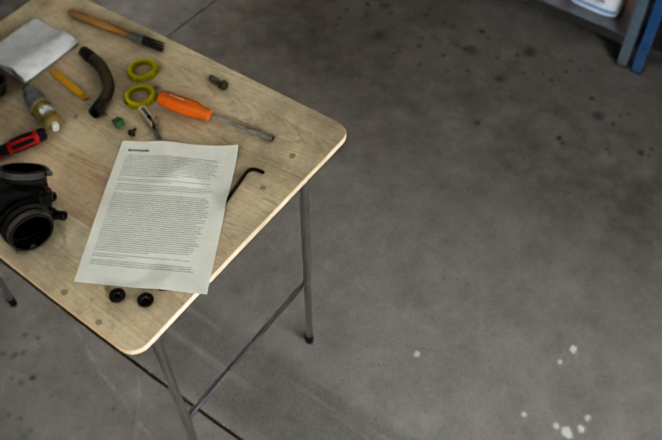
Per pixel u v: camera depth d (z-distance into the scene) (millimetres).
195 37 2585
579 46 2581
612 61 2537
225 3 2702
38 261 1169
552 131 2326
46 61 1442
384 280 1992
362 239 2071
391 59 2518
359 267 2016
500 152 2269
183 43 2565
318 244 2060
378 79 2458
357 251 2047
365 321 1917
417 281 1991
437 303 1950
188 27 2618
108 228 1209
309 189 2175
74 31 1515
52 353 1849
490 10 2693
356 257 2035
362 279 1993
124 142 1323
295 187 1264
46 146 1319
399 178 2203
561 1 2542
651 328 1904
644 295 1966
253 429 1740
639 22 2363
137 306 1123
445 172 2219
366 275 2001
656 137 2320
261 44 2561
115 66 1447
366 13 2669
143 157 1301
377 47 2555
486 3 2718
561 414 1763
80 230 1207
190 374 1823
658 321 1917
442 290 1974
